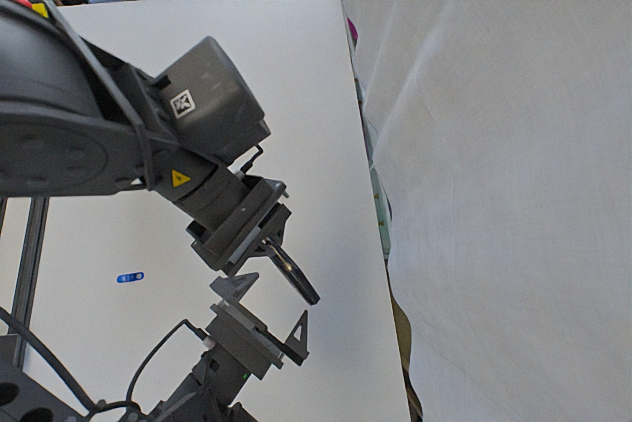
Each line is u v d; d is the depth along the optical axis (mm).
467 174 248
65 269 481
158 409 214
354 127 553
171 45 609
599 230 125
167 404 218
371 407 425
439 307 294
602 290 121
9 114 78
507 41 182
